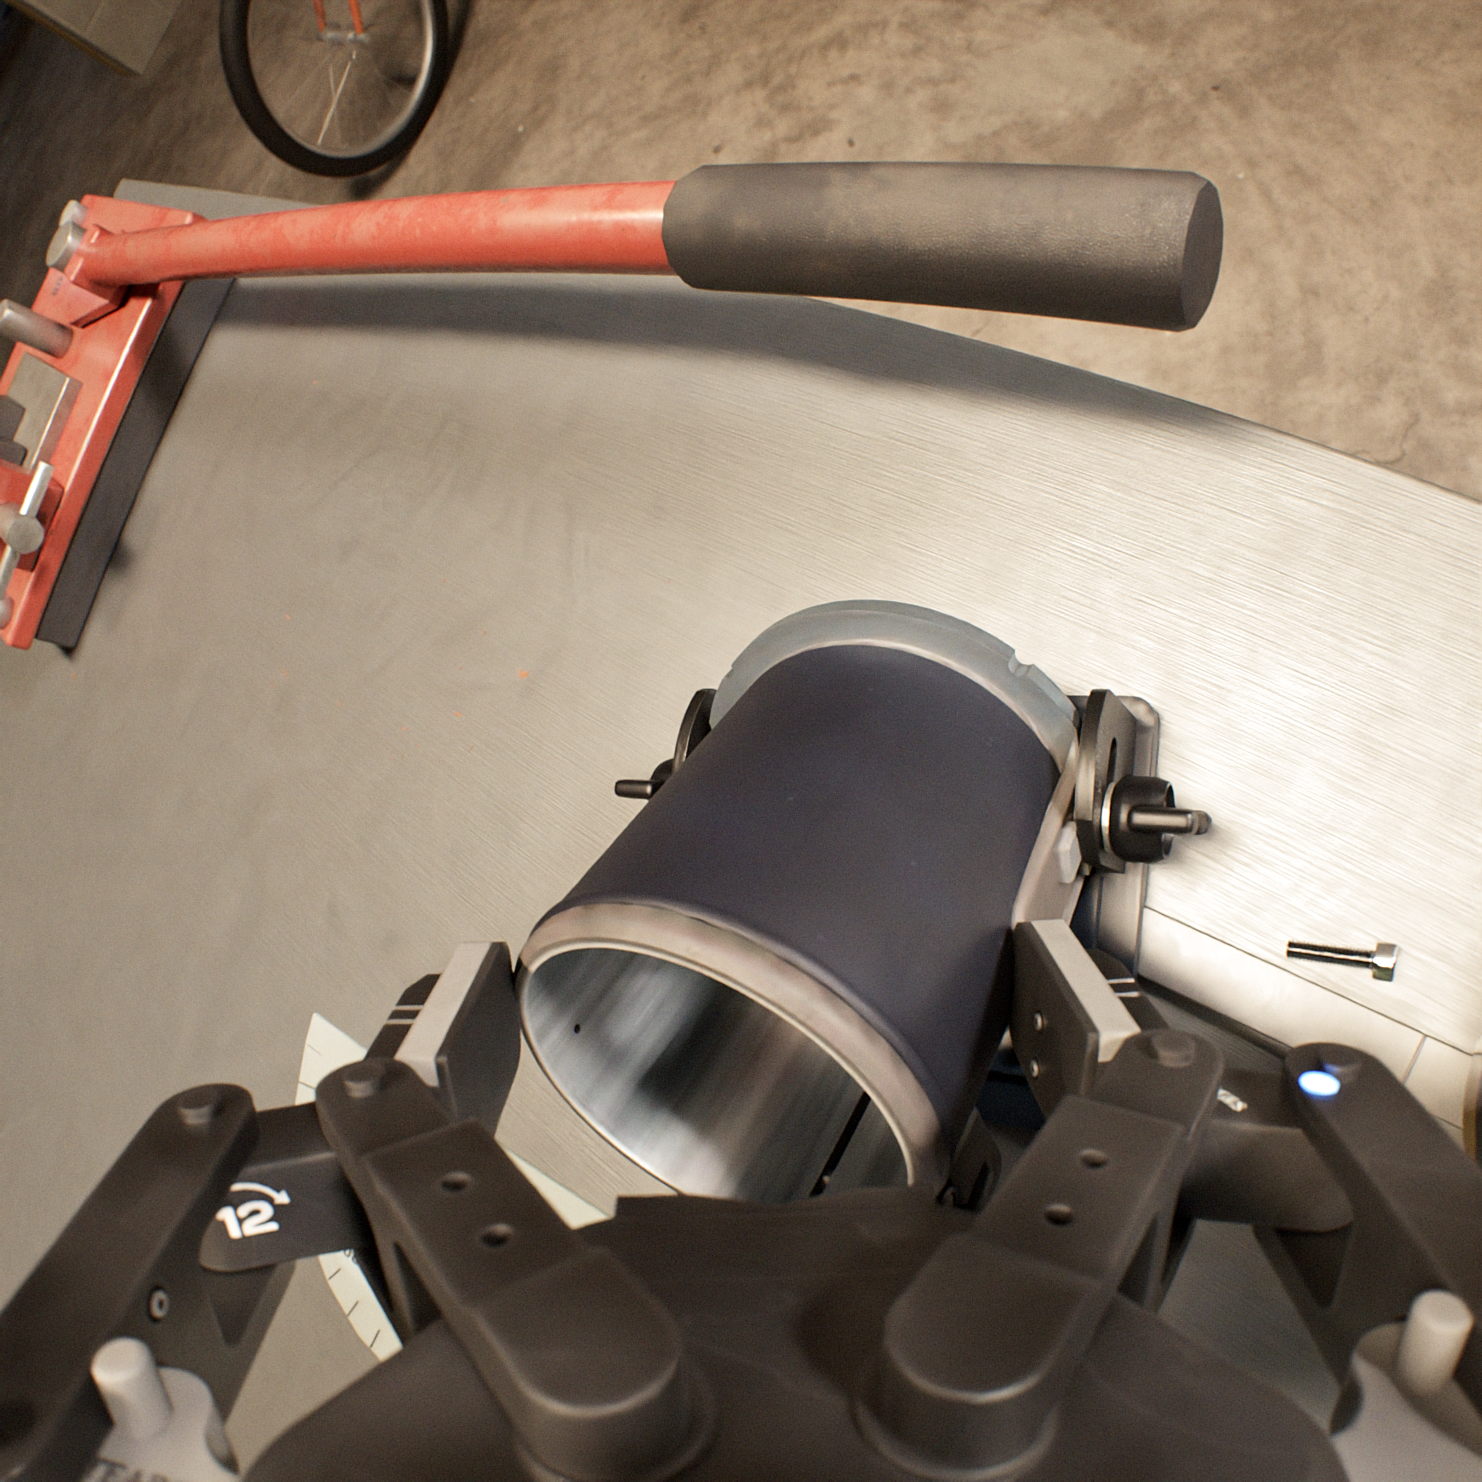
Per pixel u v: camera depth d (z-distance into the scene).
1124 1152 0.091
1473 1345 0.071
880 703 0.171
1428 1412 0.071
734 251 0.200
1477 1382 0.070
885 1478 0.066
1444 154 0.932
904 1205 0.096
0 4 4.211
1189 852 0.195
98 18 2.605
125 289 0.405
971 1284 0.073
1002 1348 0.067
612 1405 0.064
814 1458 0.068
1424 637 0.178
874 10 1.347
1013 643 0.221
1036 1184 0.088
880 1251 0.089
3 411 0.424
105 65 2.797
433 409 0.333
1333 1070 0.106
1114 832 0.173
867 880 0.143
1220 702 0.197
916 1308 0.071
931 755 0.164
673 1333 0.070
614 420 0.290
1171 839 0.179
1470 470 0.892
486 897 0.286
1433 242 0.931
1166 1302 0.182
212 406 0.413
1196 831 0.177
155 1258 0.086
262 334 0.402
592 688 0.278
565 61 1.677
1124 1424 0.068
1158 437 0.211
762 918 0.135
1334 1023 0.174
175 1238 0.090
